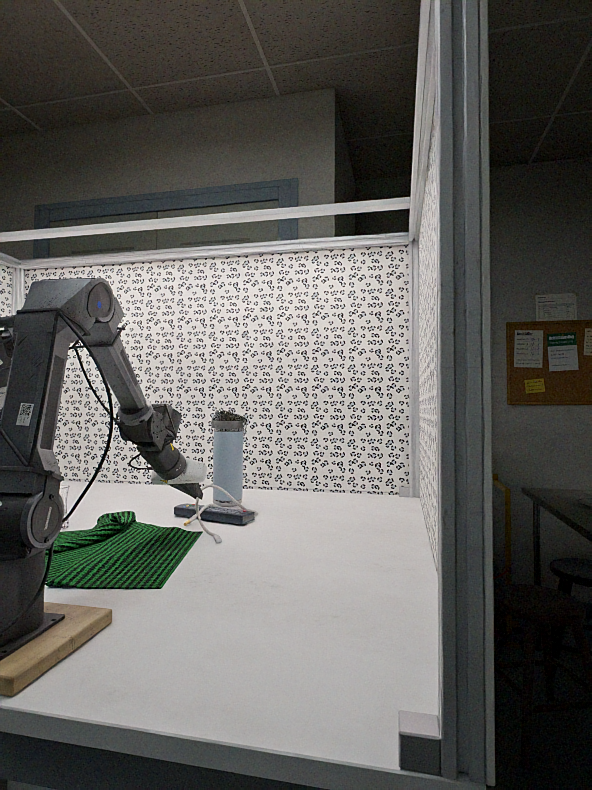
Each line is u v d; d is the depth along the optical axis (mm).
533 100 2118
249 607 613
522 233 2673
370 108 2181
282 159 2077
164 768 385
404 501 1325
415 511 1196
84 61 1896
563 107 2166
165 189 2198
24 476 501
